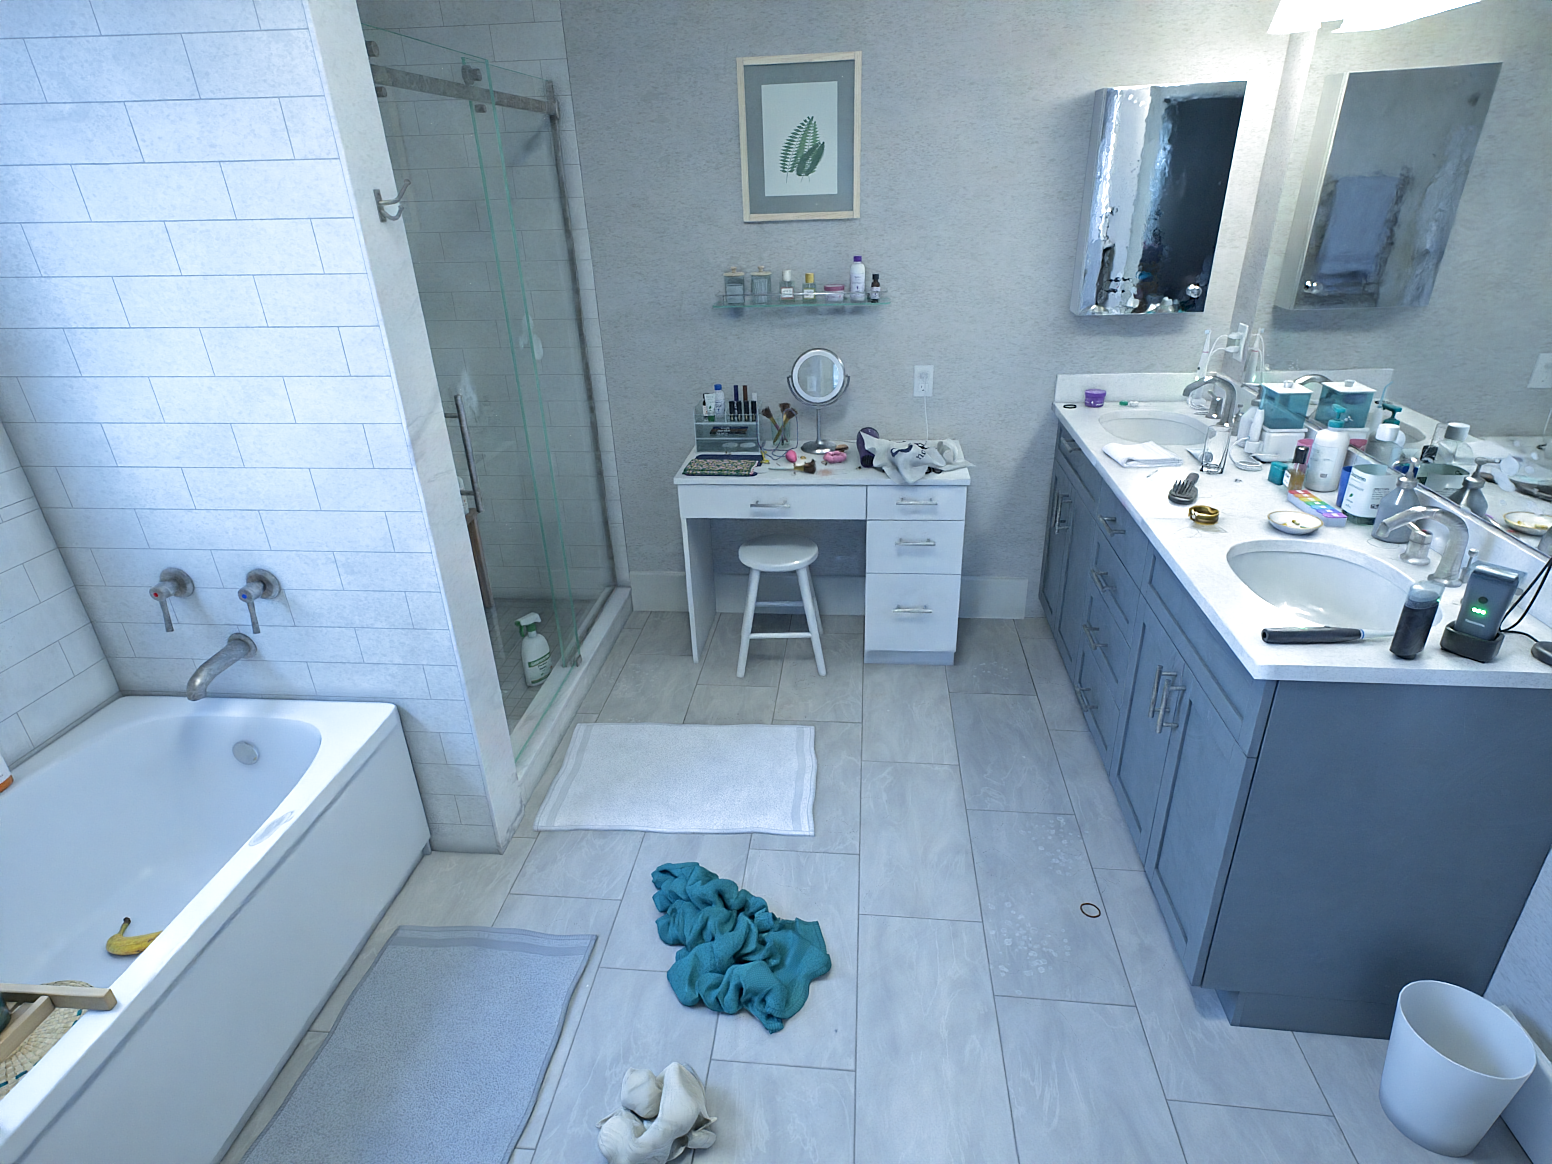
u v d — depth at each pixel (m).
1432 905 1.634
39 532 2.019
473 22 2.765
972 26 2.638
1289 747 1.520
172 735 2.149
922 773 2.604
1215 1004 1.873
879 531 2.898
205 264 1.729
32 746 2.013
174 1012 1.493
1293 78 2.538
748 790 2.548
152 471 1.947
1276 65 2.603
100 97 1.615
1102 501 2.499
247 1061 1.670
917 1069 1.757
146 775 2.147
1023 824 2.391
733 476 2.878
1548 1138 1.545
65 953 1.946
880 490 2.834
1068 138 2.738
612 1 2.712
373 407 1.822
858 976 1.960
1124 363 3.014
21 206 1.720
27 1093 1.263
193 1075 1.539
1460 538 1.650
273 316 1.760
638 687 3.097
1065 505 2.997
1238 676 1.596
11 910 1.887
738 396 3.132
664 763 2.679
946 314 3.006
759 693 3.034
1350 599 1.876
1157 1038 1.805
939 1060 1.773
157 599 2.018
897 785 2.557
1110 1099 1.692
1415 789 1.529
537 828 2.429
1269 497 2.150
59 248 1.748
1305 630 1.497
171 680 2.206
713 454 3.106
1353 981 1.736
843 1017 1.867
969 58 2.674
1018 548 3.355
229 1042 1.622
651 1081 1.631
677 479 2.884
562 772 2.650
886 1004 1.893
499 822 2.321
